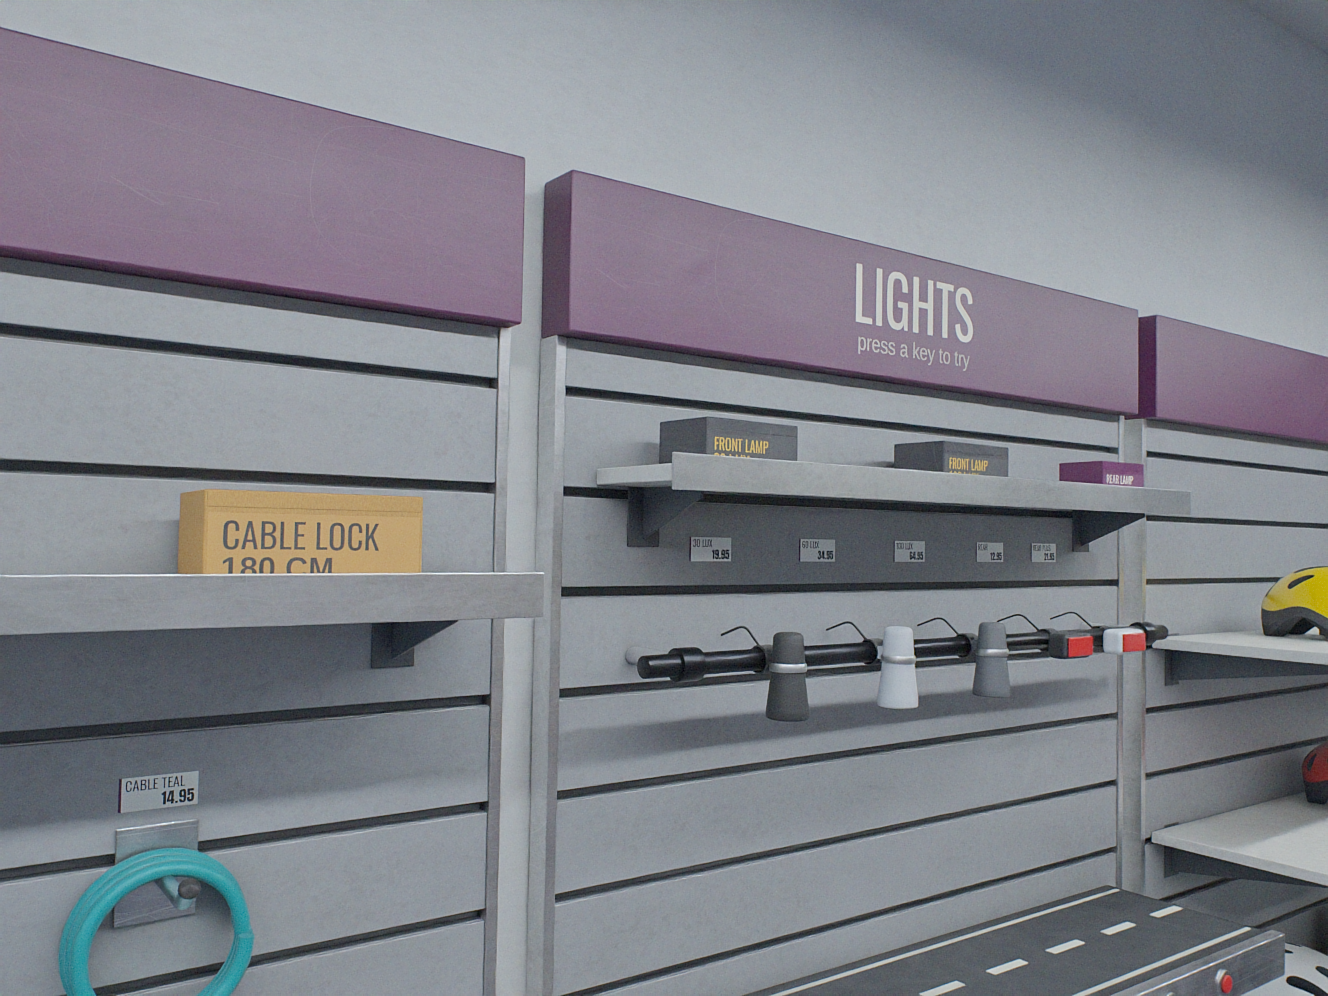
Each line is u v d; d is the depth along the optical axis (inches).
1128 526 66.94
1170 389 66.66
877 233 55.01
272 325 35.96
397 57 40.09
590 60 45.05
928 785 54.61
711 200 48.71
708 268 45.52
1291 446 78.01
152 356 33.79
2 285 31.47
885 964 50.79
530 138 43.32
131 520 33.37
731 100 49.49
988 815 57.34
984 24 60.34
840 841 51.43
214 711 34.70
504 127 42.65
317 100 38.32
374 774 37.76
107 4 34.42
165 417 33.98
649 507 44.15
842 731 51.12
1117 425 65.02
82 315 32.67
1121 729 64.55
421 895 38.70
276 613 29.55
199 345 34.77
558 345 42.24
